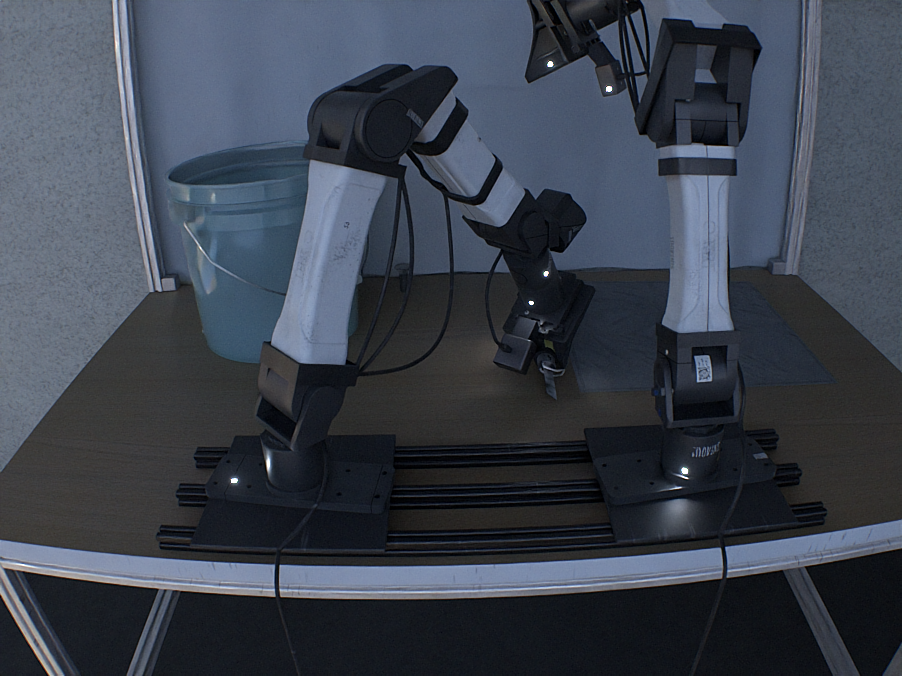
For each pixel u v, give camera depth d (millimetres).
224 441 851
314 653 1374
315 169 639
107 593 1496
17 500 725
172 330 1153
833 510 681
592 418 879
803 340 1051
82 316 1405
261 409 706
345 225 639
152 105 1204
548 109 1212
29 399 1499
